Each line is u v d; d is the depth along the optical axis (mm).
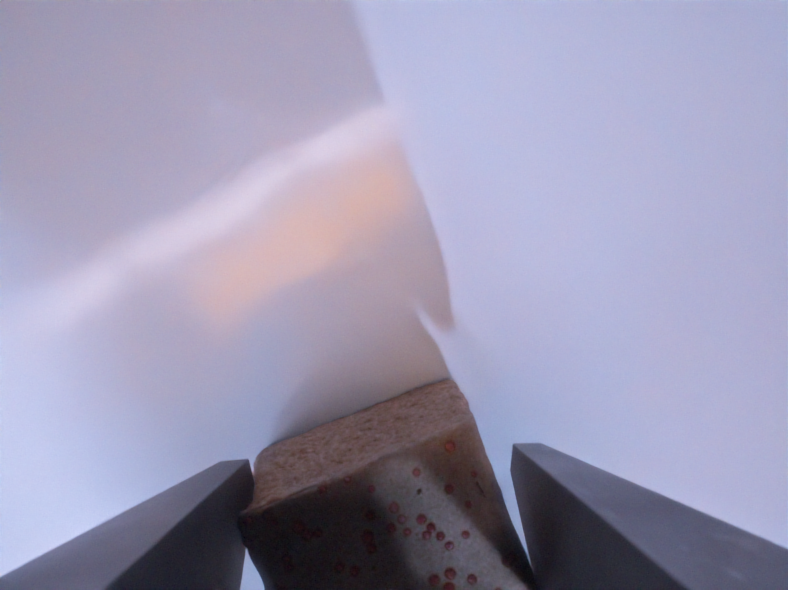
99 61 168
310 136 174
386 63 173
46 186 170
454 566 141
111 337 176
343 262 178
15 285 172
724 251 186
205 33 169
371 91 174
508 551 141
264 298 178
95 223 172
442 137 176
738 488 194
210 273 176
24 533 180
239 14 169
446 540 140
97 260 173
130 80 169
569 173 180
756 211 185
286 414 182
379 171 176
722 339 189
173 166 172
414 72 174
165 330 177
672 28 178
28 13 165
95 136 170
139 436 179
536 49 176
